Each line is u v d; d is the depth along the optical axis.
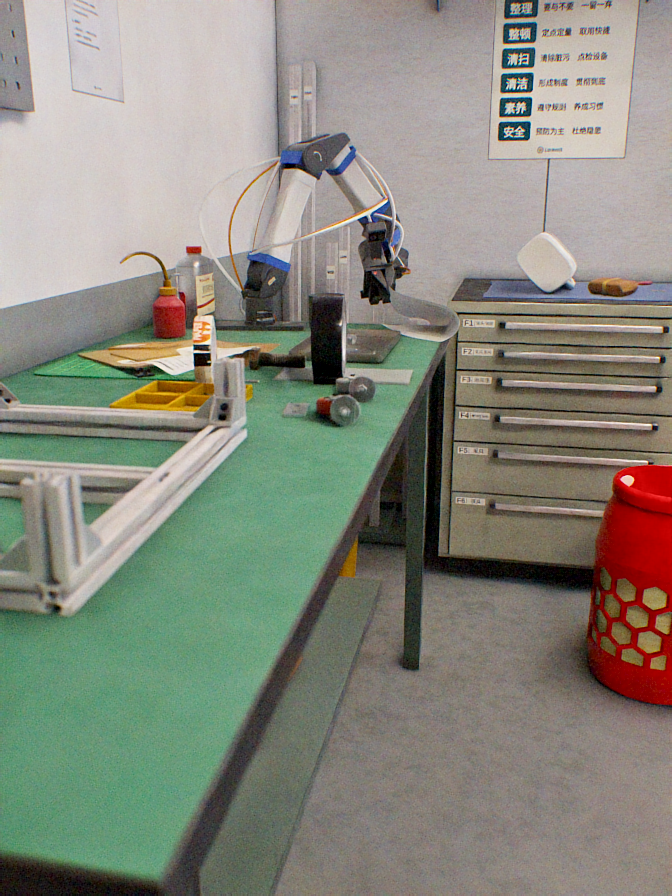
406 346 1.625
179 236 2.064
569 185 2.683
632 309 2.183
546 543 2.423
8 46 1.309
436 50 2.652
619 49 2.541
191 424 1.014
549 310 2.229
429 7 2.620
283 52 2.753
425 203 2.795
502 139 2.685
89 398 1.234
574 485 2.355
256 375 1.380
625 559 1.857
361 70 2.717
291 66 2.517
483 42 2.616
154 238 1.923
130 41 1.751
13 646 0.565
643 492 1.826
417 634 2.027
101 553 0.647
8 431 1.063
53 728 0.479
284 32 2.734
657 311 2.171
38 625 0.592
